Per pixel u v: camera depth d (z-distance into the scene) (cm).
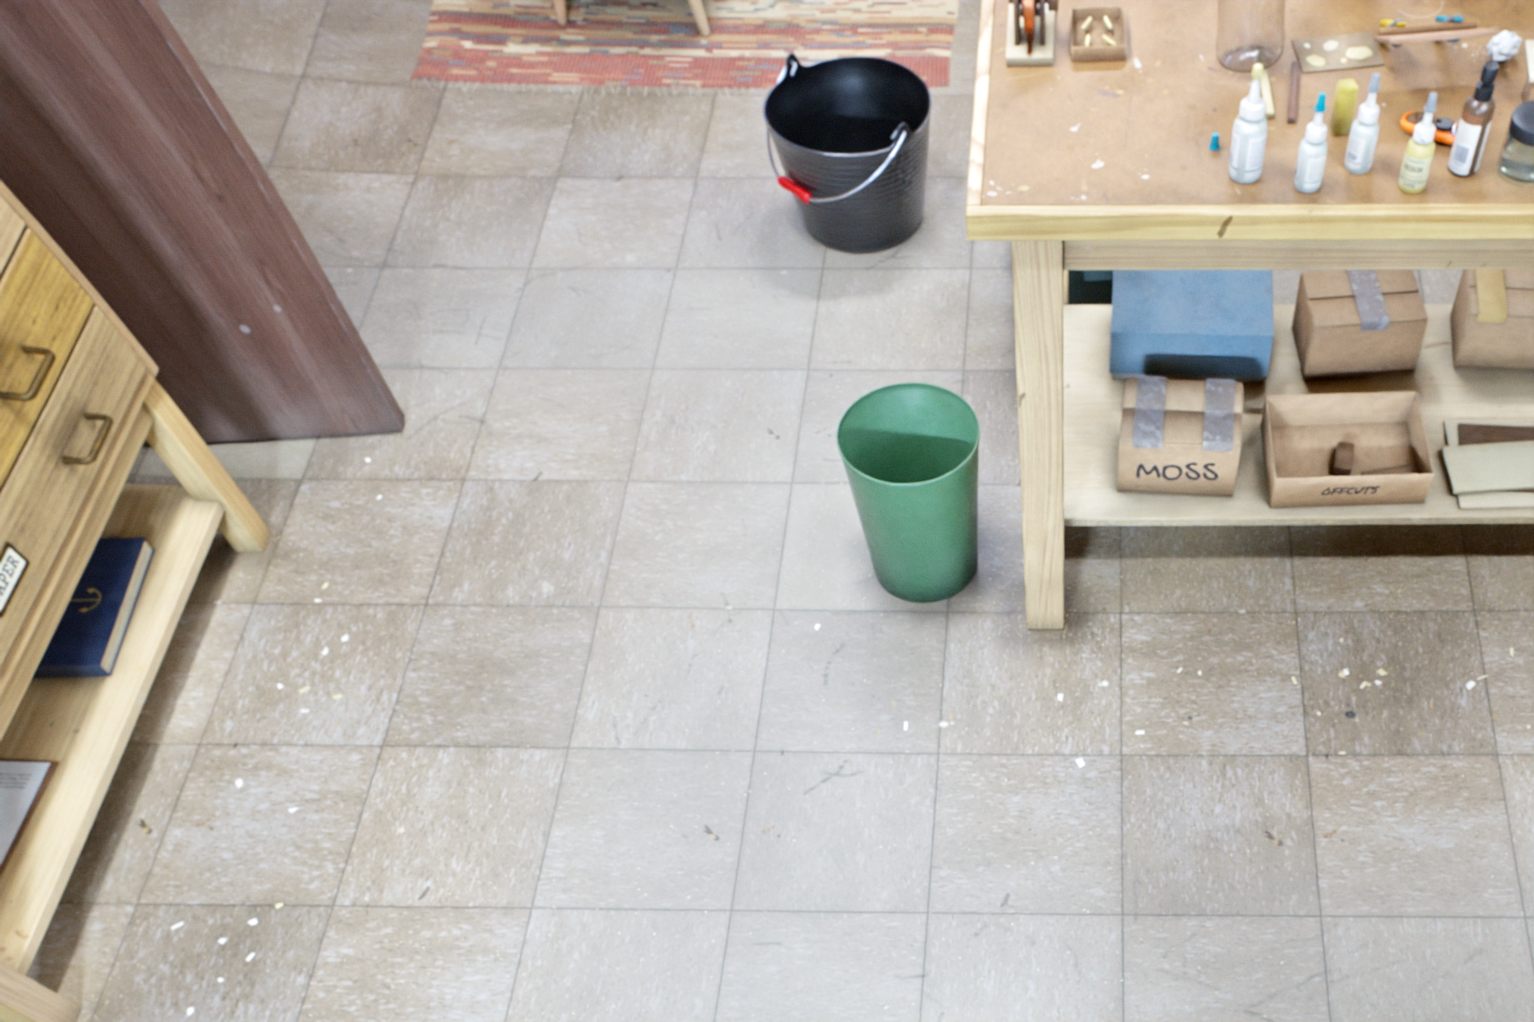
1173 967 192.3
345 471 241.2
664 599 226.3
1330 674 217.2
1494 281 216.7
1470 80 163.2
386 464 241.9
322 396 237.0
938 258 267.2
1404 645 219.8
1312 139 148.4
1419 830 202.9
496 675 218.9
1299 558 229.0
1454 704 213.9
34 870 188.3
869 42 302.1
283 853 203.2
